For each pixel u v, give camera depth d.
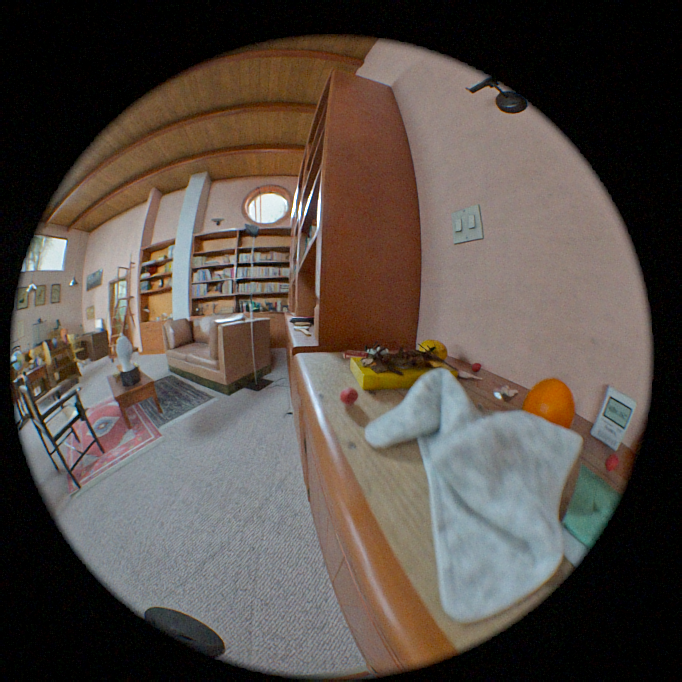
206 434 1.098
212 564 0.294
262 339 2.133
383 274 0.564
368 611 0.069
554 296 0.168
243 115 0.853
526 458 0.069
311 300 1.393
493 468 0.075
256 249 3.280
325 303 0.544
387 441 0.150
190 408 1.366
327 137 0.345
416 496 0.099
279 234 3.471
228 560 0.342
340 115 0.301
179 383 1.815
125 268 2.219
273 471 0.899
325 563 0.394
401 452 0.147
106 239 1.683
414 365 0.294
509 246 0.249
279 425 1.339
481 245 0.330
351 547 0.073
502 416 0.099
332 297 0.544
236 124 1.020
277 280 3.791
